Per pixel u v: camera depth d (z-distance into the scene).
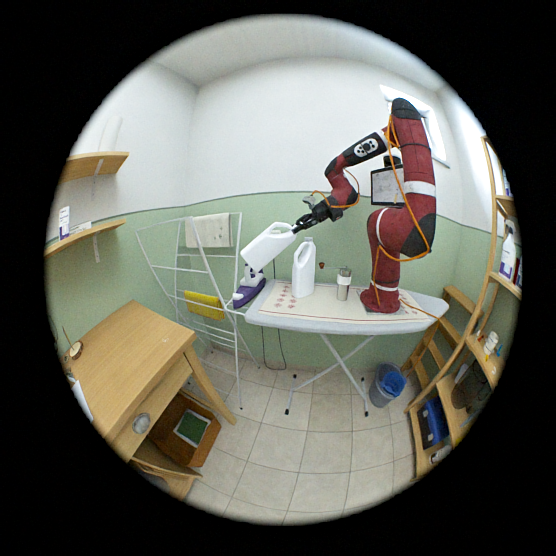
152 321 0.455
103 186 0.276
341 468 0.343
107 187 0.305
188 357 0.432
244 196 0.858
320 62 0.382
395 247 0.383
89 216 0.235
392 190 0.438
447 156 0.394
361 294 0.654
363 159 0.461
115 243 0.444
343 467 0.346
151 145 0.494
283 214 0.846
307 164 0.724
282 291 0.748
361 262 0.827
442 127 0.297
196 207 0.950
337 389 0.985
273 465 0.423
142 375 0.228
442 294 0.716
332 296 0.692
